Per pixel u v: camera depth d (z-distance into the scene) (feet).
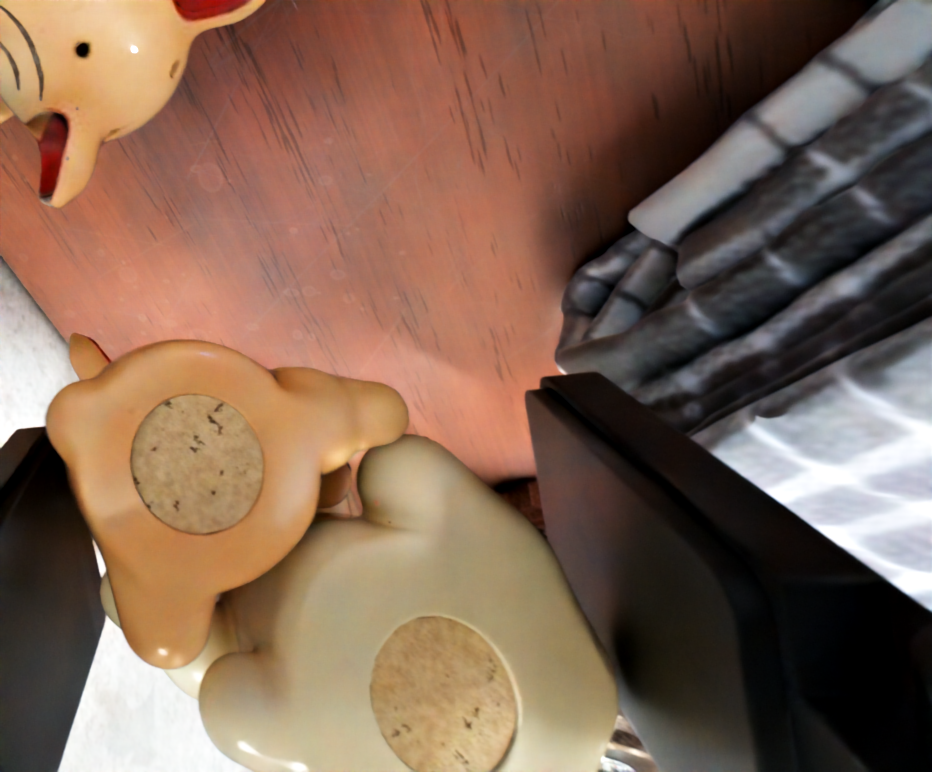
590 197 0.422
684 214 0.337
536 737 0.206
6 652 0.227
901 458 0.245
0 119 0.330
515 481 0.612
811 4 0.326
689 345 0.313
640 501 0.179
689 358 0.315
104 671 0.657
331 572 0.218
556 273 0.464
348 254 0.511
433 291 0.507
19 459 0.284
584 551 0.228
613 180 0.411
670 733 0.188
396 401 0.236
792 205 0.287
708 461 0.181
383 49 0.406
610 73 0.374
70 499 0.308
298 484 0.226
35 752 0.233
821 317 0.269
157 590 0.217
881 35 0.275
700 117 0.373
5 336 0.649
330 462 0.232
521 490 0.596
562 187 0.424
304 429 0.231
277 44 0.425
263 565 0.219
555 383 0.244
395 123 0.433
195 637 0.216
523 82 0.392
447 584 0.218
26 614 0.246
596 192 0.419
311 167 0.474
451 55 0.396
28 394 0.658
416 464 0.234
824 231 0.272
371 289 0.525
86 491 0.226
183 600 0.216
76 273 0.627
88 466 0.227
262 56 0.434
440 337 0.533
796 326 0.275
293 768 0.205
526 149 0.416
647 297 0.390
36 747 0.234
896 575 0.286
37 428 0.316
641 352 0.328
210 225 0.537
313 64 0.426
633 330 0.331
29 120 0.262
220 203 0.520
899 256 0.251
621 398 0.223
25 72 0.243
